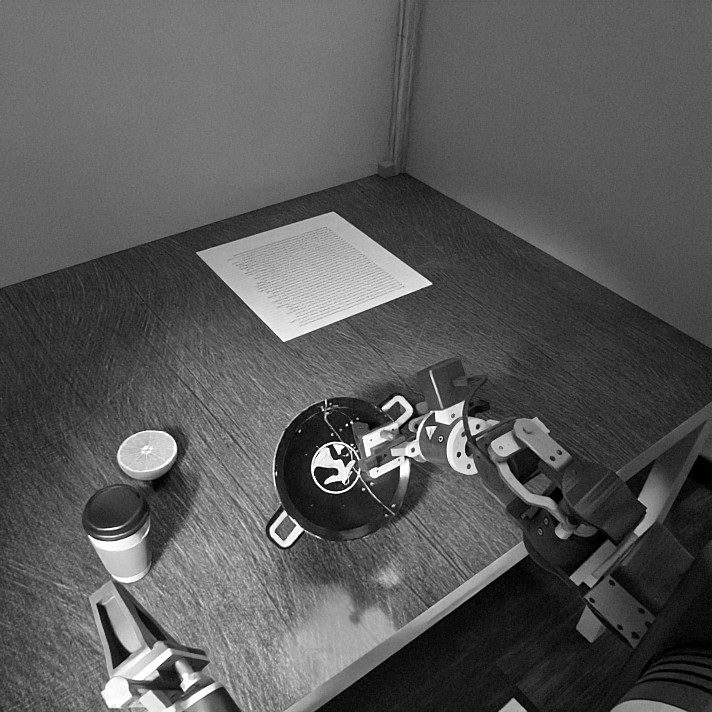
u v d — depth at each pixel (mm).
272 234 1325
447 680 1492
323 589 749
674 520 1850
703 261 1064
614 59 1059
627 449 928
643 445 935
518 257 1299
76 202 1158
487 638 1571
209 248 1278
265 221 1364
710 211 1026
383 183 1515
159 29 1088
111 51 1061
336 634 709
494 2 1198
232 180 1326
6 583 736
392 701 1452
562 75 1144
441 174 1469
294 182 1421
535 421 634
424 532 812
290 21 1220
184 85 1164
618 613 568
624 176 1121
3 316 1096
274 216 1381
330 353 1058
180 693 443
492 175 1353
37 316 1099
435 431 690
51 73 1025
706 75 956
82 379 990
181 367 1019
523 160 1278
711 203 1020
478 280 1232
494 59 1244
